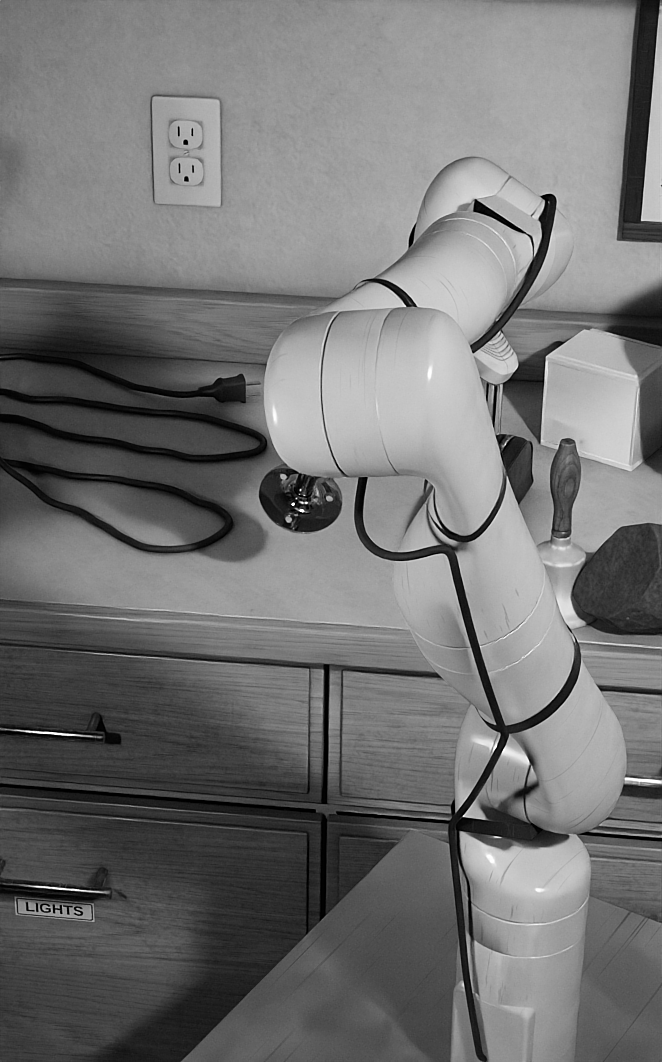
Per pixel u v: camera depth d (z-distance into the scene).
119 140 2.292
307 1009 1.758
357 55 2.218
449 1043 1.726
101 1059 2.186
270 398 1.209
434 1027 1.742
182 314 2.345
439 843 1.946
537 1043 1.640
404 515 2.079
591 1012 1.759
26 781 2.056
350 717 1.956
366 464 1.214
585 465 2.171
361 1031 1.737
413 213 2.291
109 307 2.351
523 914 1.580
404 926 1.848
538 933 1.588
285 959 1.810
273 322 2.336
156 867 2.063
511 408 2.279
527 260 1.438
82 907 2.096
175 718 1.980
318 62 2.227
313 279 2.340
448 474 1.219
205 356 2.365
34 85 2.274
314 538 2.039
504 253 1.403
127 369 2.349
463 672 1.387
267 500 1.852
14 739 2.012
